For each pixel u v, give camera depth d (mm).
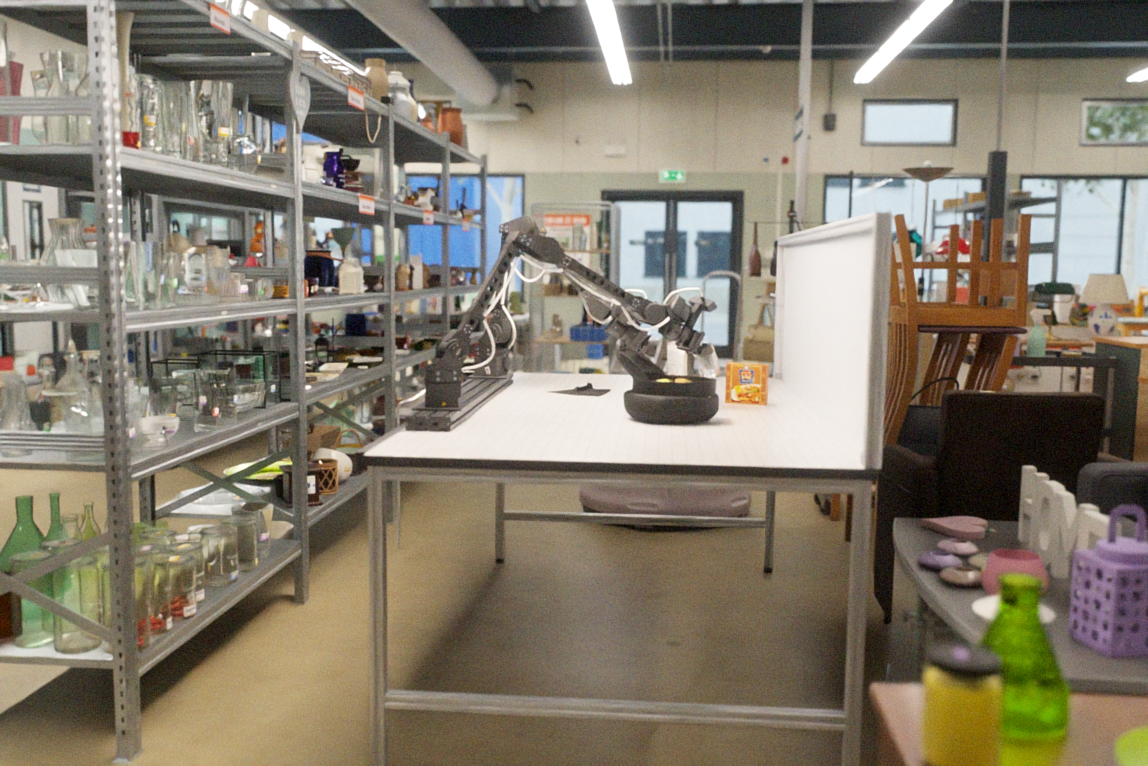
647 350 3367
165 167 2684
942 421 3054
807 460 2369
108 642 2548
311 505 3928
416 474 2384
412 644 3369
